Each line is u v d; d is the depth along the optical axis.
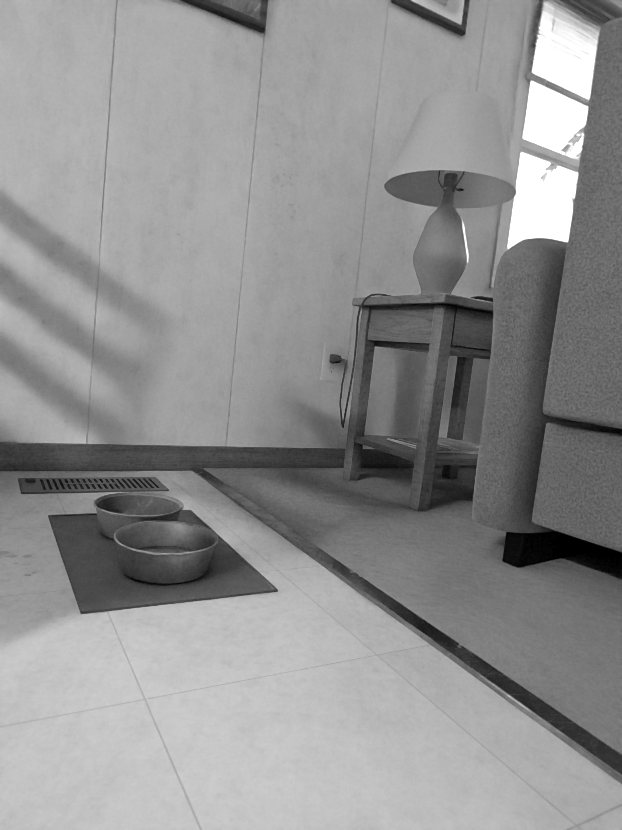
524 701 0.696
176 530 1.067
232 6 1.626
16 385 1.522
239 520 1.323
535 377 1.135
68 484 1.451
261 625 0.835
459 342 1.532
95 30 1.491
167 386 1.711
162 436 1.726
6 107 1.424
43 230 1.500
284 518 1.349
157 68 1.574
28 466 1.553
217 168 1.689
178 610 0.853
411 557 1.174
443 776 0.567
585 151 1.024
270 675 0.709
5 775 0.509
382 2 1.863
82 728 0.579
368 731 0.623
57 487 1.414
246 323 1.800
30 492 1.352
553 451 1.102
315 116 1.810
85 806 0.485
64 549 1.034
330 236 1.894
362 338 1.801
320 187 1.853
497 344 1.174
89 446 1.619
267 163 1.758
